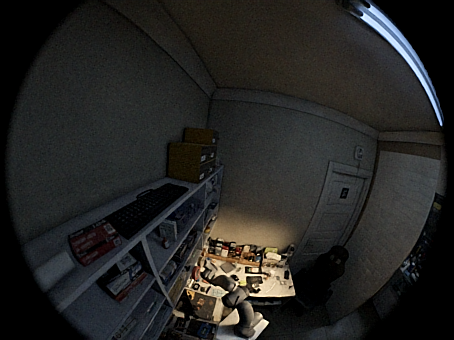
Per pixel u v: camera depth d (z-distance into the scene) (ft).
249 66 2.239
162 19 0.797
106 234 0.546
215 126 4.230
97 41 0.362
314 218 4.073
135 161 1.529
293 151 3.894
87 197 0.789
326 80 1.821
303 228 4.277
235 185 4.472
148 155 1.794
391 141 2.042
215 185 4.352
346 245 3.733
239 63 2.177
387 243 1.403
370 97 1.392
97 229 0.541
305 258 4.696
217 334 1.462
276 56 1.676
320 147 3.664
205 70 2.528
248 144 4.141
